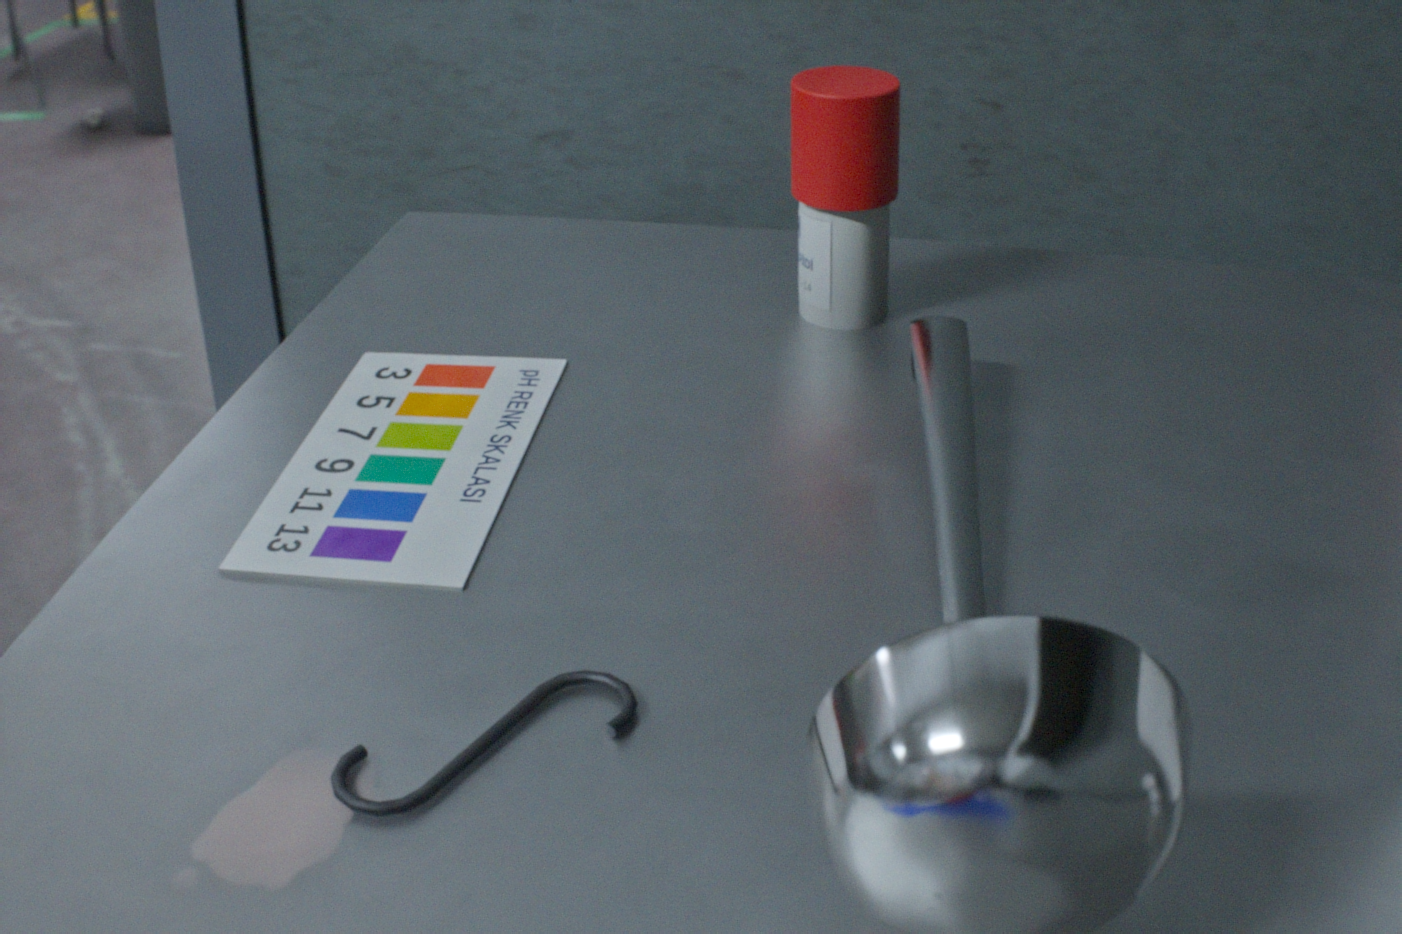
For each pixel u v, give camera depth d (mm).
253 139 831
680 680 445
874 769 314
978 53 731
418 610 476
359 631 467
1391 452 539
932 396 536
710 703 436
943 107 748
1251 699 426
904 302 652
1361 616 457
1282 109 709
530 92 788
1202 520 506
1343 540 492
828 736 331
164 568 498
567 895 374
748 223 799
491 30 776
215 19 798
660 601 478
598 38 767
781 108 765
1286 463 535
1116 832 307
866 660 328
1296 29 689
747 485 533
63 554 2128
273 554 501
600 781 409
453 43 783
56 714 433
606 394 590
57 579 2074
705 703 436
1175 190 741
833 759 326
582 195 810
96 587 489
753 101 767
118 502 2244
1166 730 315
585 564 495
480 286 677
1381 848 371
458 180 821
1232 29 696
